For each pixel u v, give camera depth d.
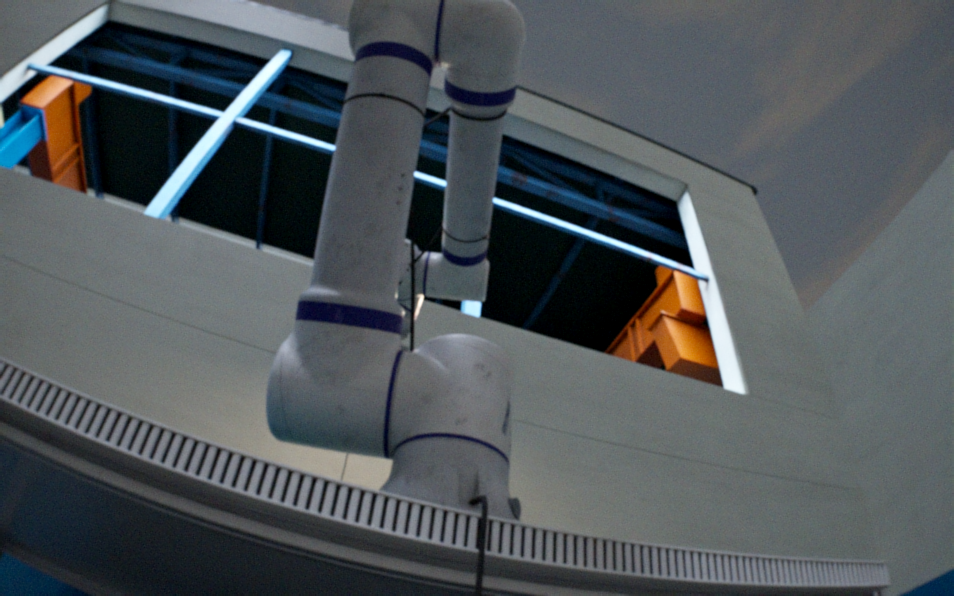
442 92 4.345
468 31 0.840
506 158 5.181
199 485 0.490
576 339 7.103
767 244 4.646
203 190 5.765
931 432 2.664
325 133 5.221
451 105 0.988
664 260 3.987
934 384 2.746
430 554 0.562
